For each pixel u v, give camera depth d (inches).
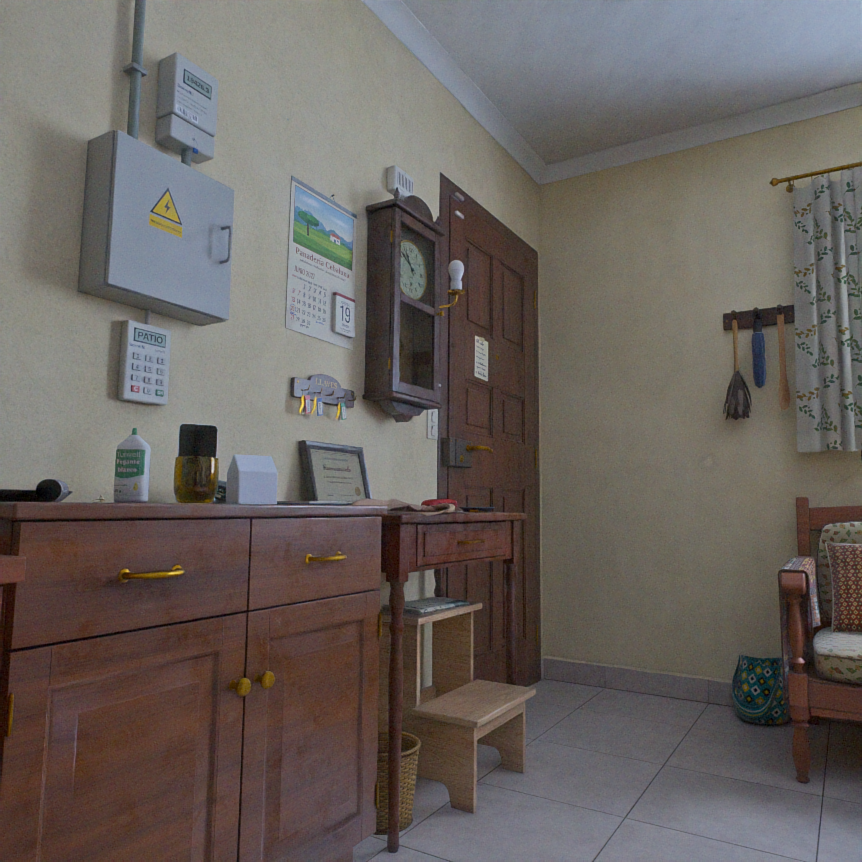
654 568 121.35
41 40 52.71
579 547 128.75
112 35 57.99
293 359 75.15
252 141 71.45
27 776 35.98
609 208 132.38
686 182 125.22
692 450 120.02
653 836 67.90
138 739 41.64
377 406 88.21
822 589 100.73
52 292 52.47
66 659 38.06
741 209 119.81
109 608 40.40
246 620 49.65
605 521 126.70
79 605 38.85
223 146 68.00
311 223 78.70
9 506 36.02
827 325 106.92
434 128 104.54
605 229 132.37
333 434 80.37
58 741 37.70
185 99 61.20
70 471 52.99
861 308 105.14
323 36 82.45
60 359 52.75
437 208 104.12
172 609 44.11
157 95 61.59
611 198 132.37
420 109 101.23
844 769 85.94
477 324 113.10
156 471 59.57
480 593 109.13
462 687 85.50
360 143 87.87
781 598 85.55
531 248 134.70
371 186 89.49
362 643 61.09
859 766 86.98
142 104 60.20
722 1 92.76
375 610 62.71
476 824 70.09
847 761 88.67
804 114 115.82
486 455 113.20
